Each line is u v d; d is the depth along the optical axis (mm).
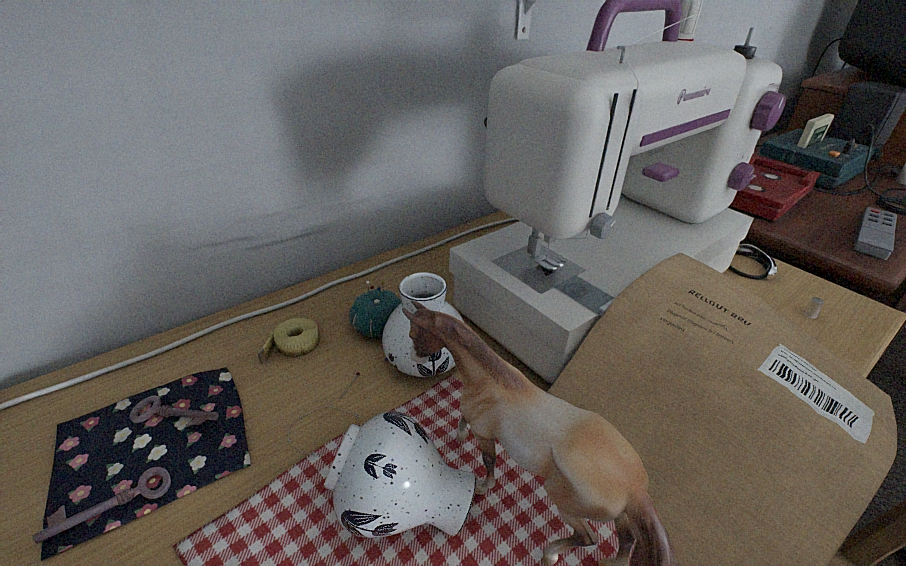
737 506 330
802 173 985
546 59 381
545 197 382
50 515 345
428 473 318
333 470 314
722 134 506
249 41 459
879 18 1171
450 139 678
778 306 596
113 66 403
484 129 712
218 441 400
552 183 372
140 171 452
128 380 456
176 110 447
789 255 830
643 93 372
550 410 289
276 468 386
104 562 323
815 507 312
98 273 470
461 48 618
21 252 423
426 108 627
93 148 421
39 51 370
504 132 393
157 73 425
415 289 455
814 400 340
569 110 338
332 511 358
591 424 276
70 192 425
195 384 451
